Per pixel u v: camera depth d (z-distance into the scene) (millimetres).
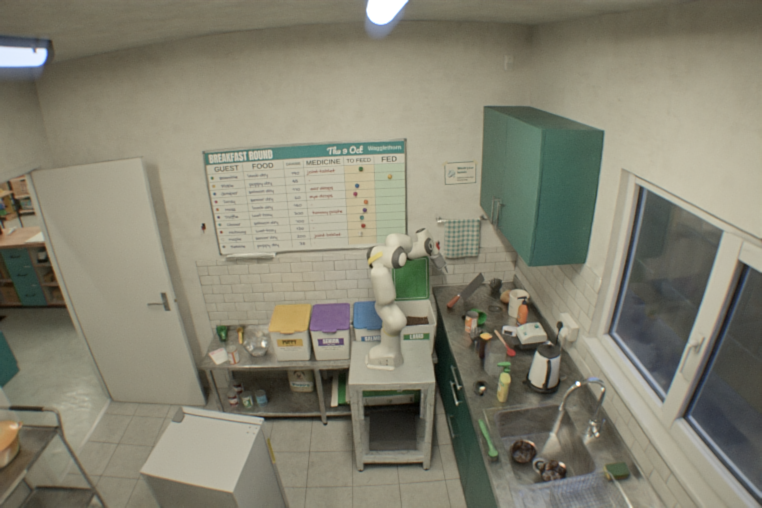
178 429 1894
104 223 2501
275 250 2871
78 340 3894
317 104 2518
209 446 1808
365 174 2692
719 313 1128
